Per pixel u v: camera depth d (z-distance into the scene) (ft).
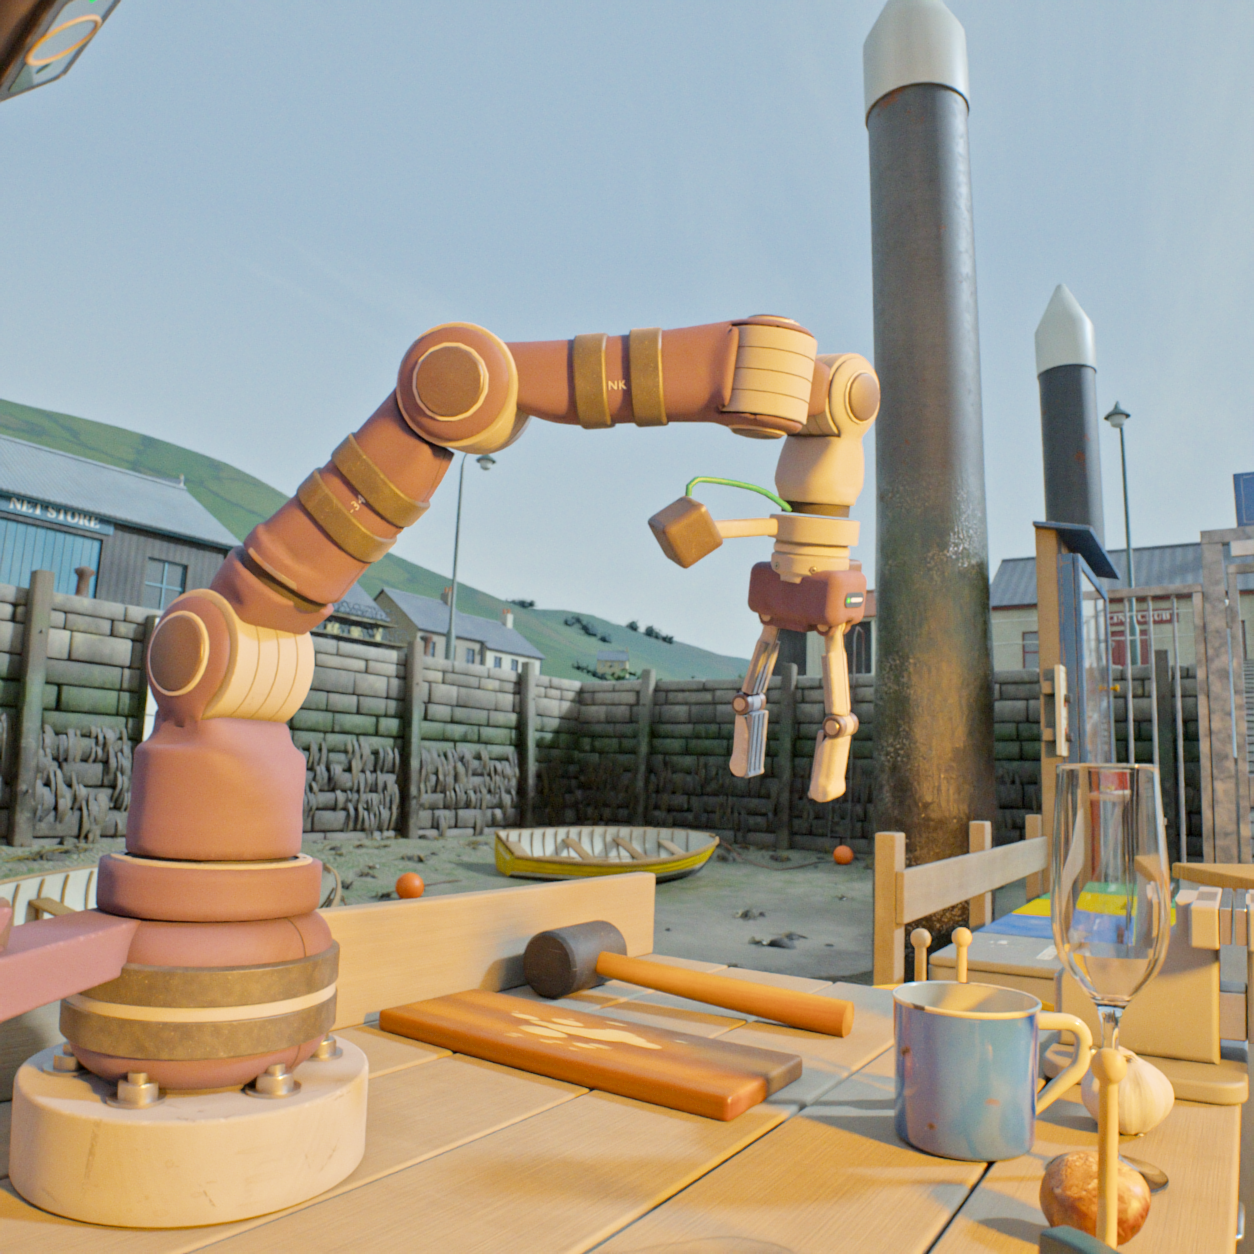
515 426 1.531
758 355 1.398
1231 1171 1.526
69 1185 1.235
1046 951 5.984
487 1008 2.381
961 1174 1.547
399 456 1.490
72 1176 1.236
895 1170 1.565
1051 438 22.000
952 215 11.522
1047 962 5.610
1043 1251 0.960
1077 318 22.068
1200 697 12.394
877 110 12.173
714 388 1.419
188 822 1.445
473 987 2.688
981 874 7.511
